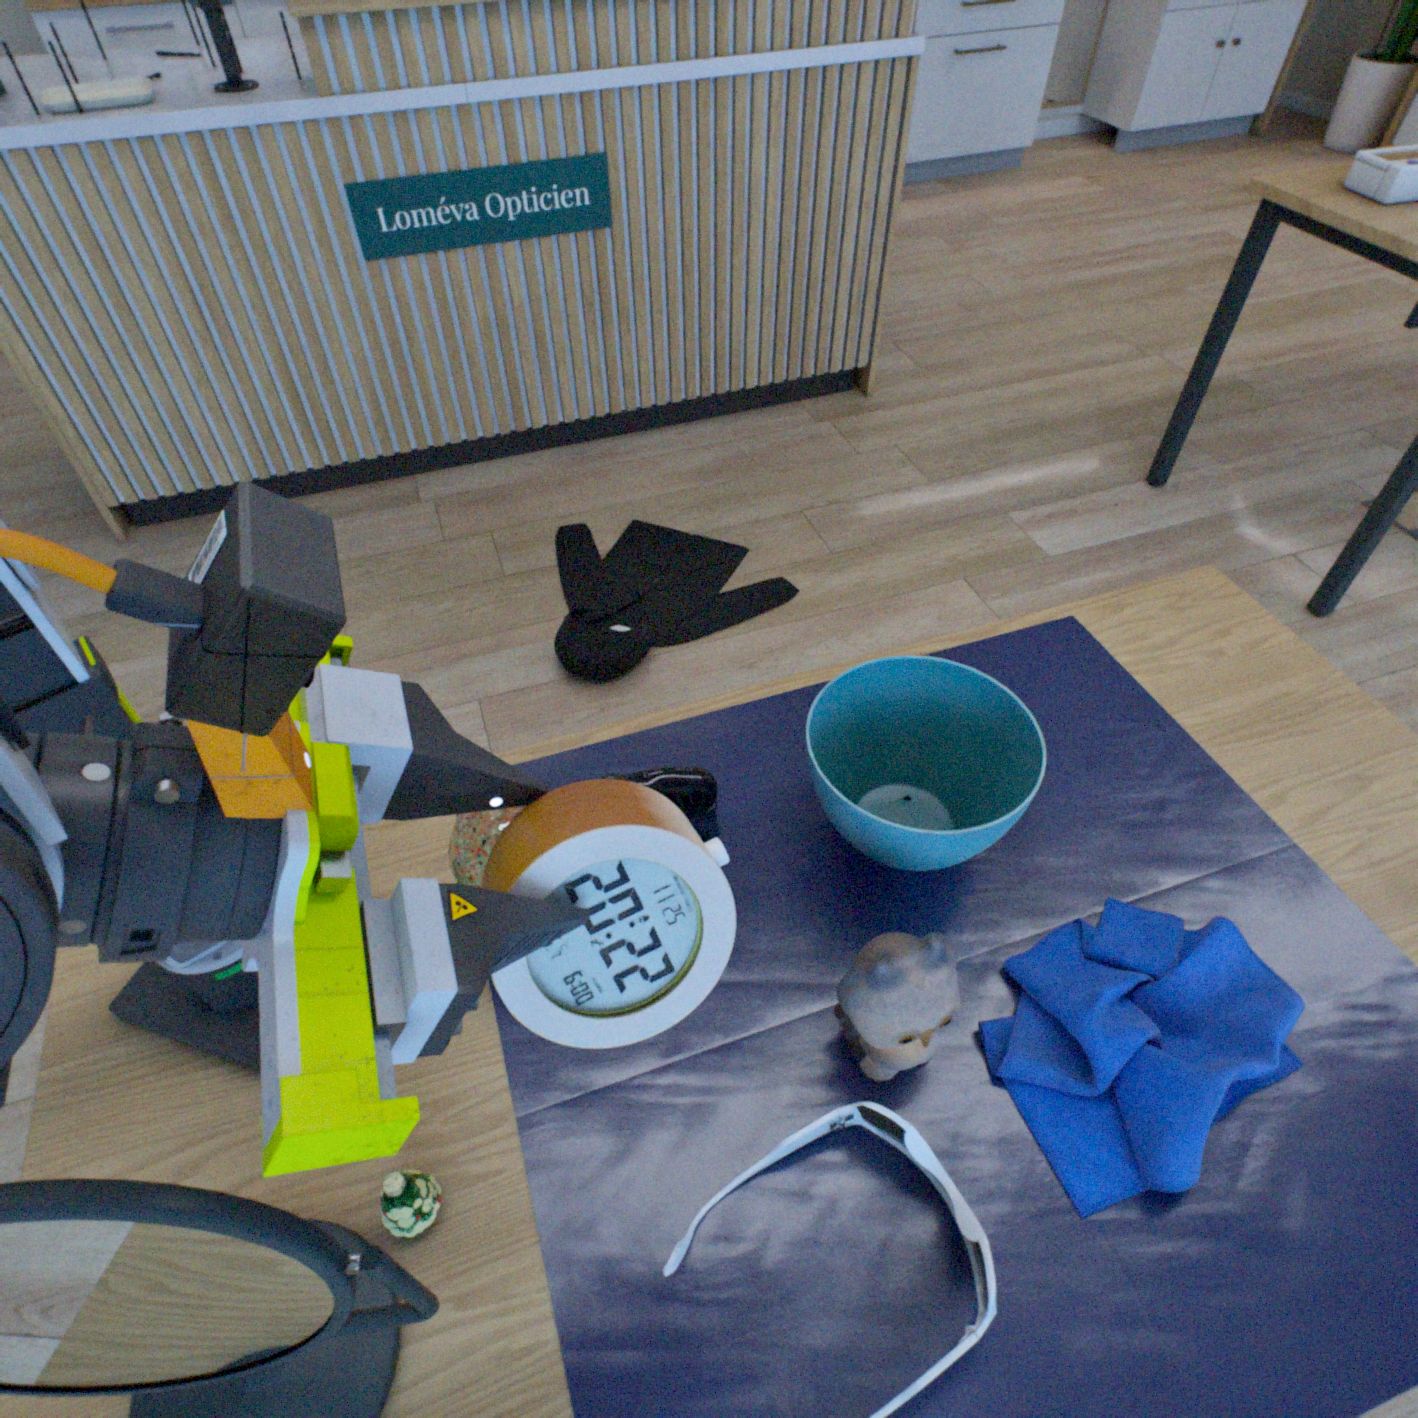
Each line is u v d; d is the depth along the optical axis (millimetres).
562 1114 617
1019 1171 588
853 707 768
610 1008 331
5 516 2429
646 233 2252
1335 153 4332
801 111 2179
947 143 4048
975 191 4073
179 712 199
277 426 2264
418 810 323
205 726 214
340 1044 228
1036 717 862
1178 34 4057
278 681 203
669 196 2192
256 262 2020
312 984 236
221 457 2272
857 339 2670
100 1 2809
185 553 2303
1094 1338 527
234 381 2178
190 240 1932
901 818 777
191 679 195
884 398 2795
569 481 2505
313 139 1880
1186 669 905
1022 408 2738
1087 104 4502
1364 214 1749
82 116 1756
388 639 2065
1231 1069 576
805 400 2795
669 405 2655
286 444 2303
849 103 2182
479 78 1902
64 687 447
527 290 2252
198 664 193
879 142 2270
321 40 1792
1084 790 801
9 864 165
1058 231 3722
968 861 752
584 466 2556
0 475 2569
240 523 198
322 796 253
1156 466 2399
